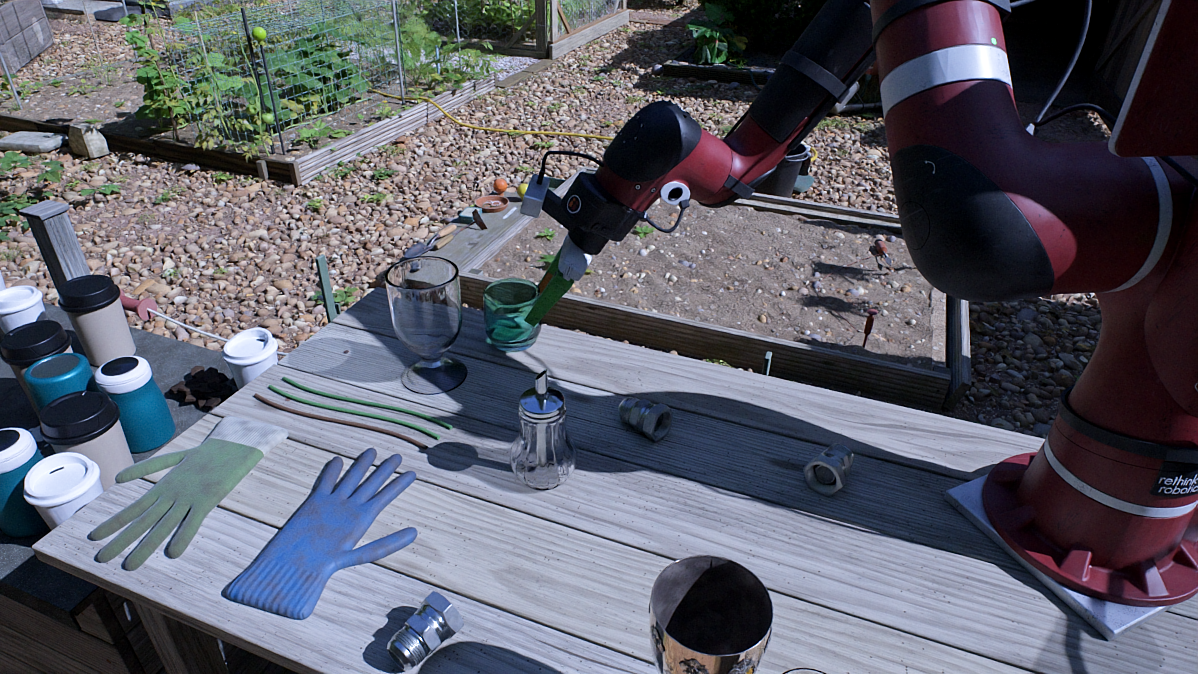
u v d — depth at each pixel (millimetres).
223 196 3476
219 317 2584
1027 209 605
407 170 3833
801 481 863
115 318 1279
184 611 703
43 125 4089
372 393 990
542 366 1047
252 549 767
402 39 4986
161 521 782
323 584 725
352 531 775
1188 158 644
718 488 851
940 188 631
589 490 845
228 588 715
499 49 5945
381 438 914
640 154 905
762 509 825
